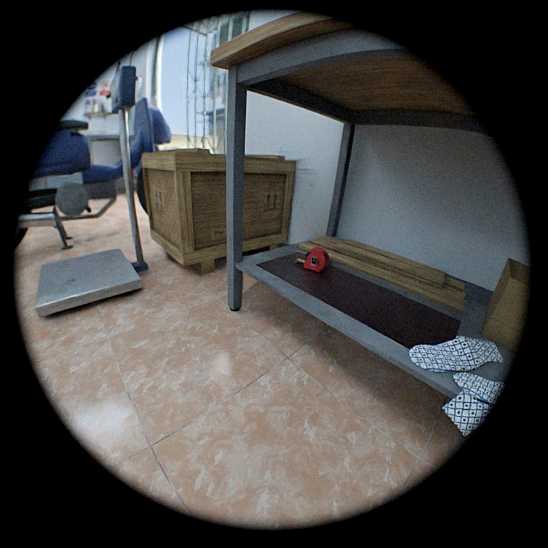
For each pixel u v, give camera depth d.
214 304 0.873
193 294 0.925
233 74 0.524
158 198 1.094
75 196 1.184
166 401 0.500
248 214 1.161
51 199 1.115
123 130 0.790
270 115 1.293
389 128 0.858
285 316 0.838
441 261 0.847
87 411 0.439
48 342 0.596
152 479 0.345
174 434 0.434
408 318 0.532
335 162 1.079
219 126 14.089
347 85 0.601
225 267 1.179
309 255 0.734
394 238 0.966
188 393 0.527
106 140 3.099
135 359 0.599
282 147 1.293
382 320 0.519
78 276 0.840
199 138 4.352
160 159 0.917
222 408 0.501
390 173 0.908
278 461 0.406
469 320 0.537
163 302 0.857
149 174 1.125
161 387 0.532
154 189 1.112
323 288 0.638
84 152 1.152
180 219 0.909
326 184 1.147
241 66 0.502
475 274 0.764
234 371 0.600
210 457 0.401
